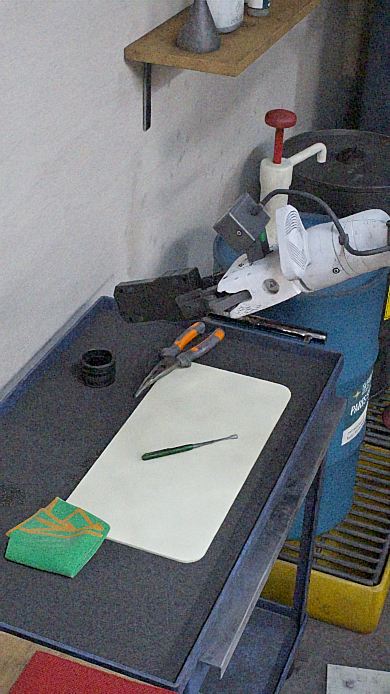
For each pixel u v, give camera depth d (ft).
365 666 7.423
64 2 5.295
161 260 7.570
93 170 6.100
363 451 8.752
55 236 5.830
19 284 5.556
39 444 5.283
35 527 4.731
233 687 6.719
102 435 5.362
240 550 4.694
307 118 10.739
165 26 6.469
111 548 4.677
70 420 5.460
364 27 11.384
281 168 6.364
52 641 4.117
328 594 7.576
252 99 8.761
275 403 5.622
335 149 8.746
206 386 5.734
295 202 8.344
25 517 4.828
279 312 6.692
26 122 5.216
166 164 7.208
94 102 5.899
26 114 5.197
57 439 5.322
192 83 7.317
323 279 3.950
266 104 9.193
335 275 3.930
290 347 6.049
